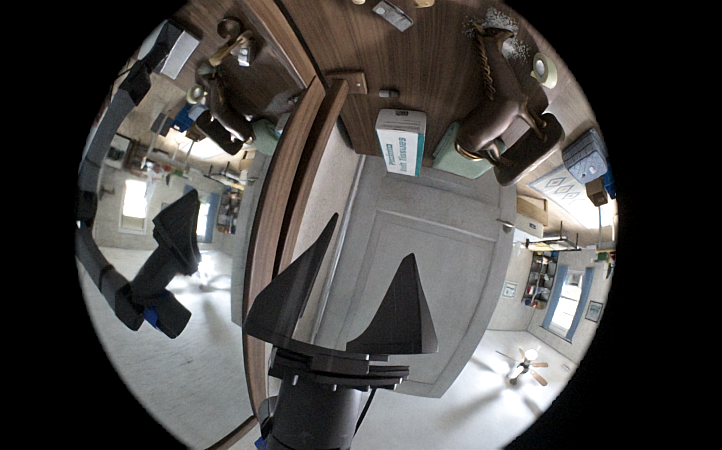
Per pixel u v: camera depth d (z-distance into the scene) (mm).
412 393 554
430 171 717
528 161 156
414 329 86
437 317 616
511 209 547
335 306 776
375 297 725
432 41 115
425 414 703
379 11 78
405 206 736
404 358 625
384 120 321
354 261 778
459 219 646
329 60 213
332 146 459
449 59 135
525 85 77
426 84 212
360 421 57
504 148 236
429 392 523
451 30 78
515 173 194
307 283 70
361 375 58
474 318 548
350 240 798
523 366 635
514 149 193
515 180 201
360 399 63
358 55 191
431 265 666
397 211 745
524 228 1191
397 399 971
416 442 368
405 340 87
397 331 98
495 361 1311
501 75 84
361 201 806
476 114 167
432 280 654
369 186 803
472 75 140
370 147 537
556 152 458
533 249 2195
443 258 652
